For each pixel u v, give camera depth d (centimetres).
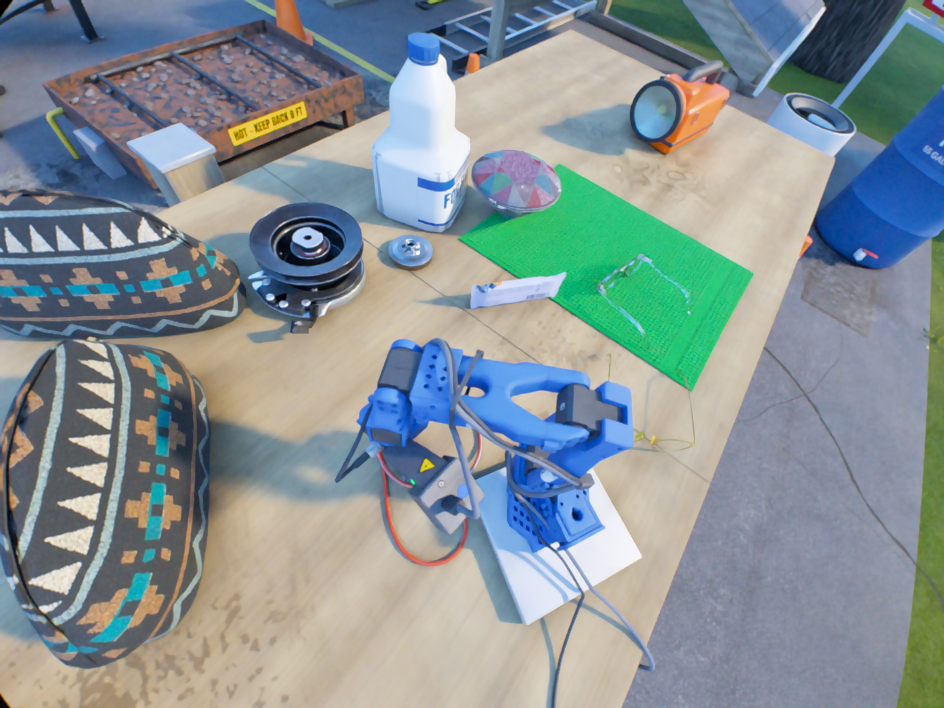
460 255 71.0
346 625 40.7
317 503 46.2
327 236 61.9
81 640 28.6
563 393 29.5
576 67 120.1
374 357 57.4
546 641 42.6
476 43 330.7
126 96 179.0
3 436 27.2
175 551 35.5
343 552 44.0
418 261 66.6
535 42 350.7
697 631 127.2
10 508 25.7
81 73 182.4
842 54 406.5
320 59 226.1
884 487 166.4
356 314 60.9
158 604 33.1
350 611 41.3
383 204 70.5
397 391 27.0
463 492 29.9
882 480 168.1
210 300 50.8
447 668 40.1
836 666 127.6
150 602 32.4
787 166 108.2
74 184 184.1
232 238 64.8
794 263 85.3
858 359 204.6
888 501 163.2
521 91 106.6
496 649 41.6
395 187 66.3
